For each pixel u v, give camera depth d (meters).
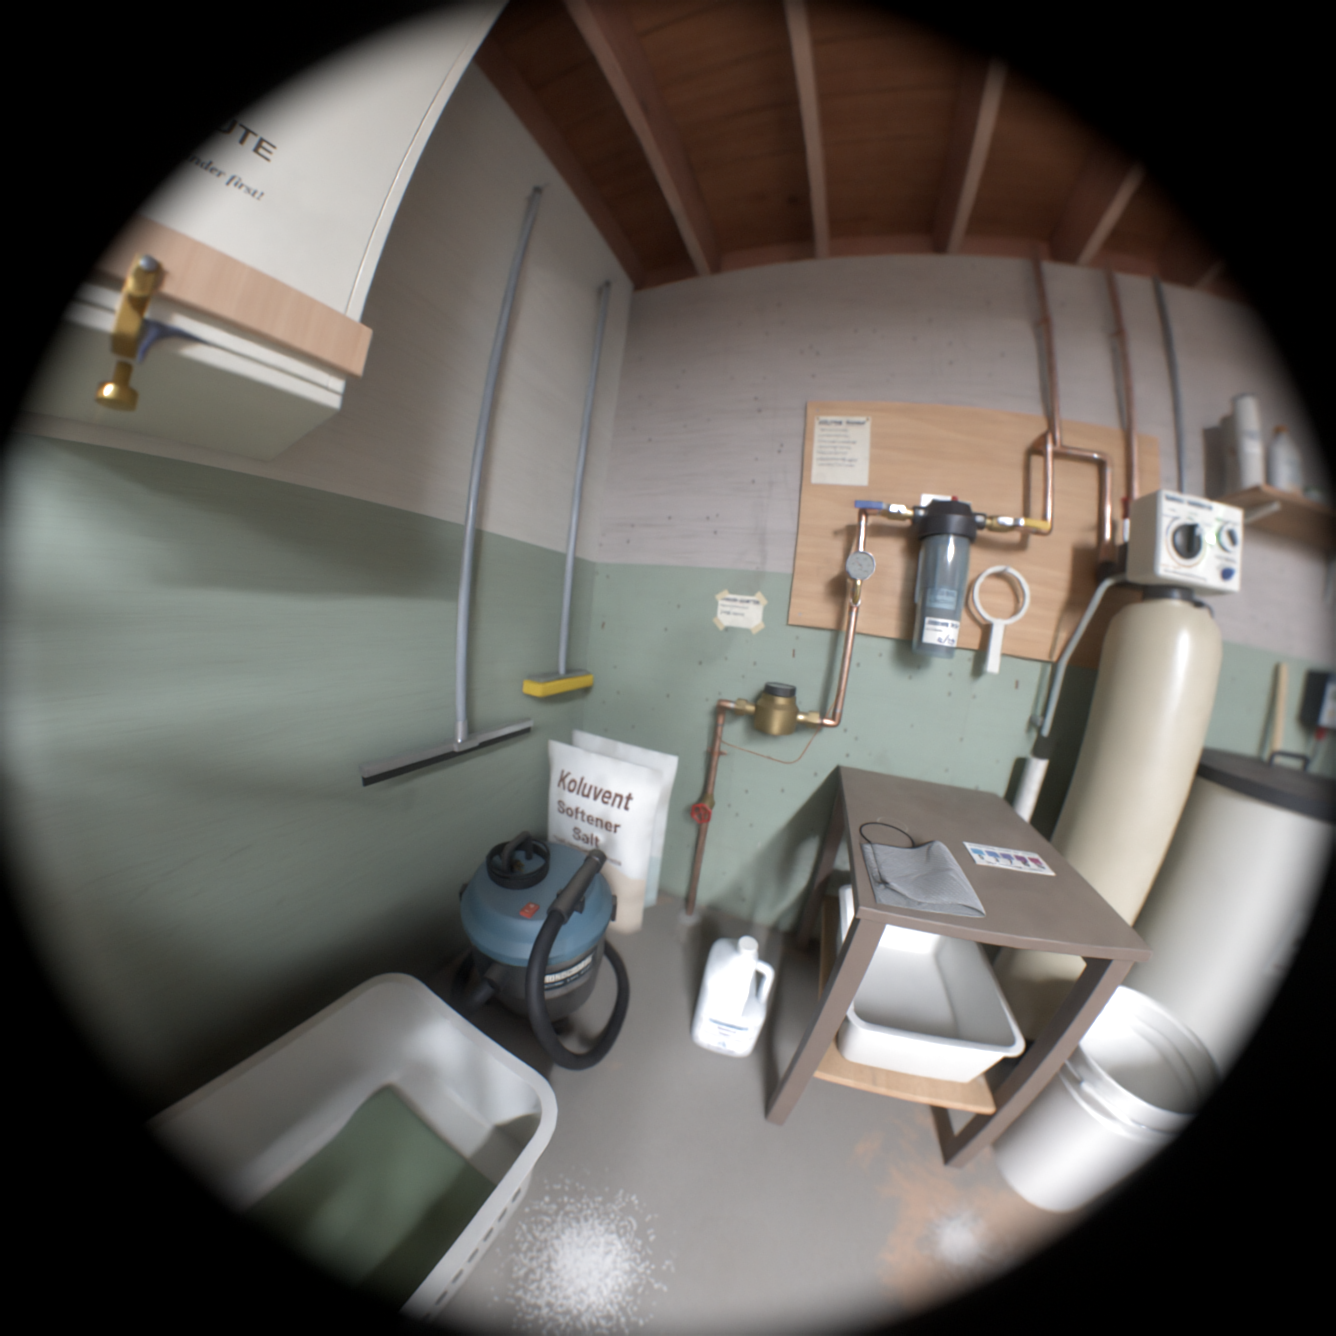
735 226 0.932
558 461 0.950
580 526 1.098
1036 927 0.339
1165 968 0.373
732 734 1.079
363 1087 0.409
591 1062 0.553
